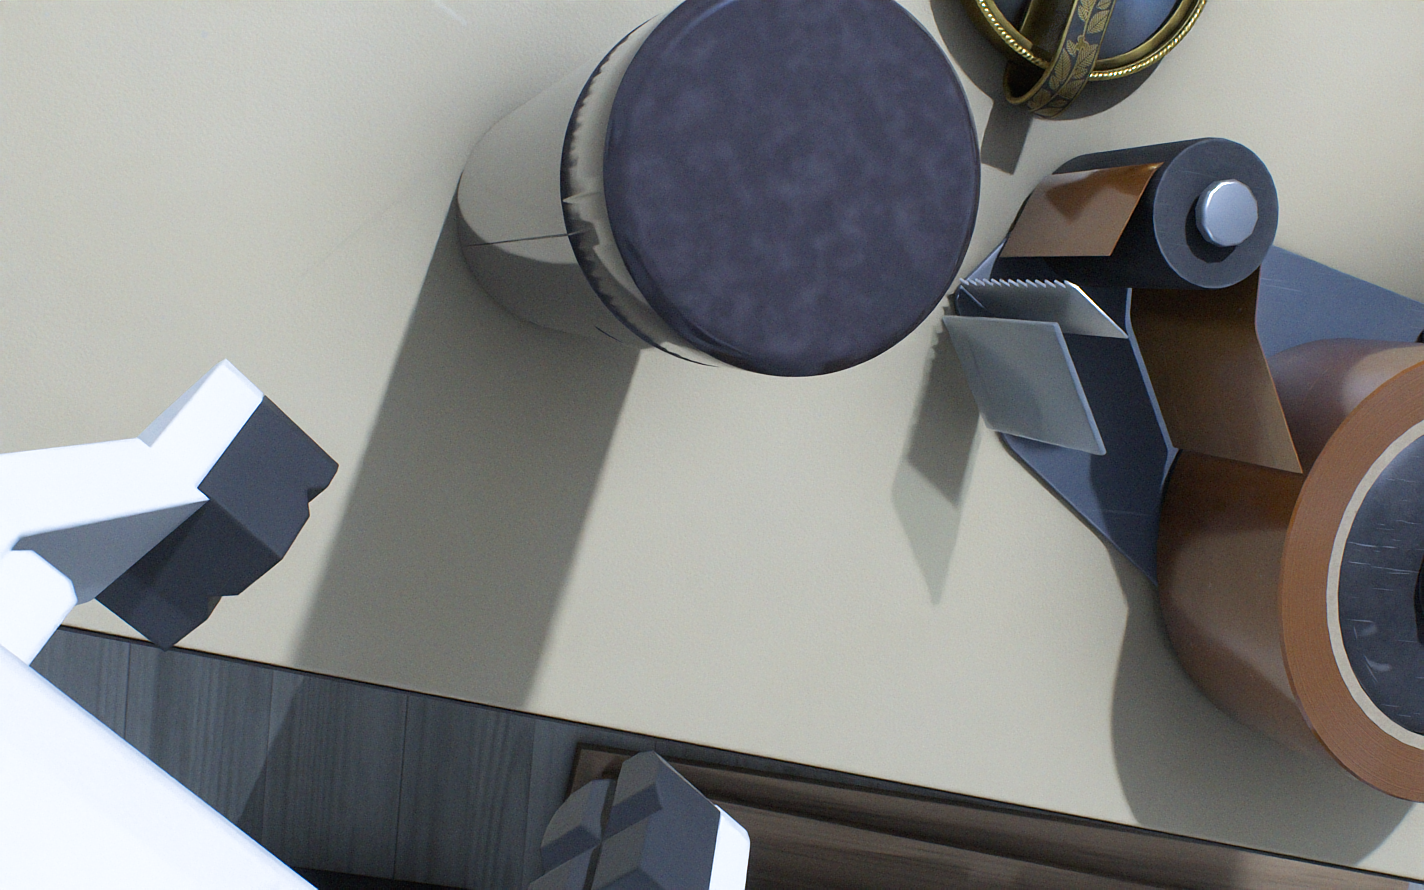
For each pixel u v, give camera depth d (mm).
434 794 1060
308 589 307
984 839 1181
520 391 317
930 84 176
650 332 185
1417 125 379
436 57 305
